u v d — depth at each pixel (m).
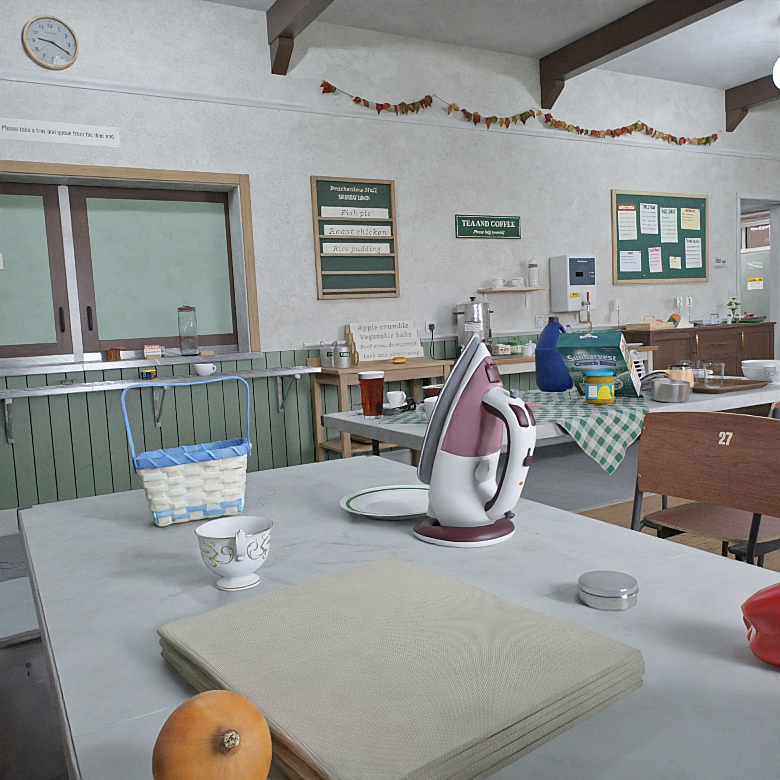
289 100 4.609
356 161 4.863
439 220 5.213
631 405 2.374
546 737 0.535
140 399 4.262
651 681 0.616
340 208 4.799
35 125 3.915
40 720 1.646
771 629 0.621
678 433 1.619
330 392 4.861
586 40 5.136
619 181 6.061
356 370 4.395
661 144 6.249
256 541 0.867
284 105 4.578
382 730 0.504
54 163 3.958
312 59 4.669
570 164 5.787
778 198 7.098
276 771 0.518
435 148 5.161
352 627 0.674
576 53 5.228
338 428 2.432
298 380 4.742
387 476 1.479
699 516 2.104
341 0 4.394
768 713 0.561
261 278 4.586
